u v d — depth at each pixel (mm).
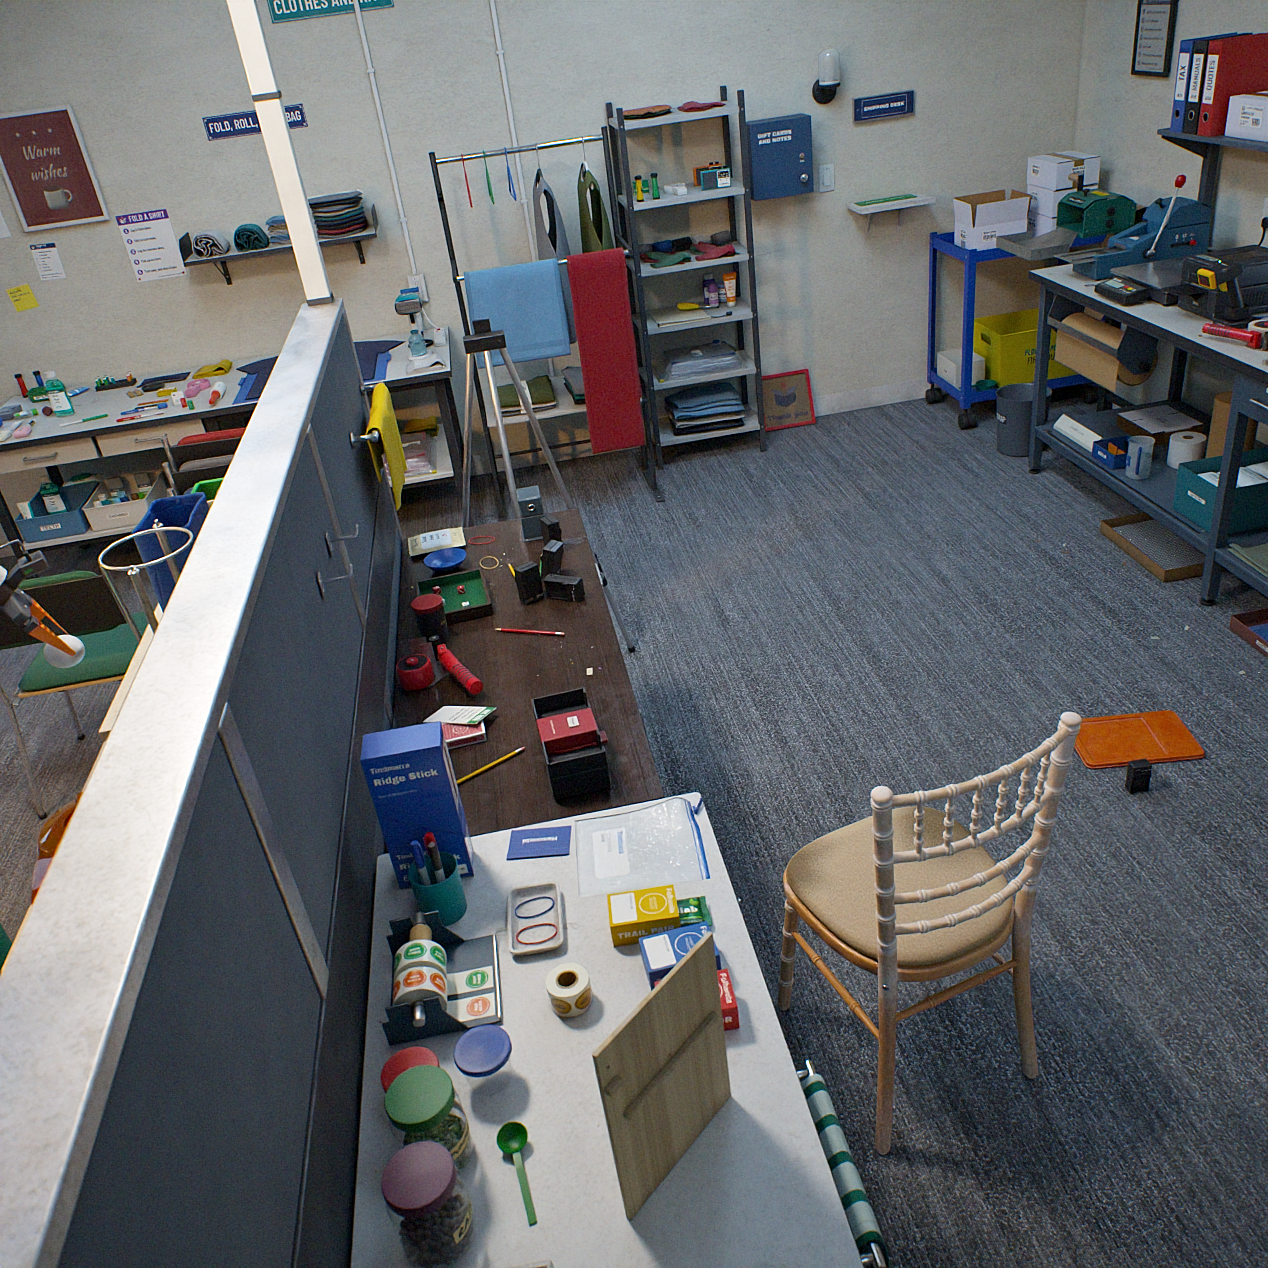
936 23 4860
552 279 4426
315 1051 1247
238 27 2341
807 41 4811
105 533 4630
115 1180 720
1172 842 2770
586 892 1643
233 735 1146
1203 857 2714
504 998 1487
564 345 4566
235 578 1350
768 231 5184
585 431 5521
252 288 4937
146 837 924
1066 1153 2101
